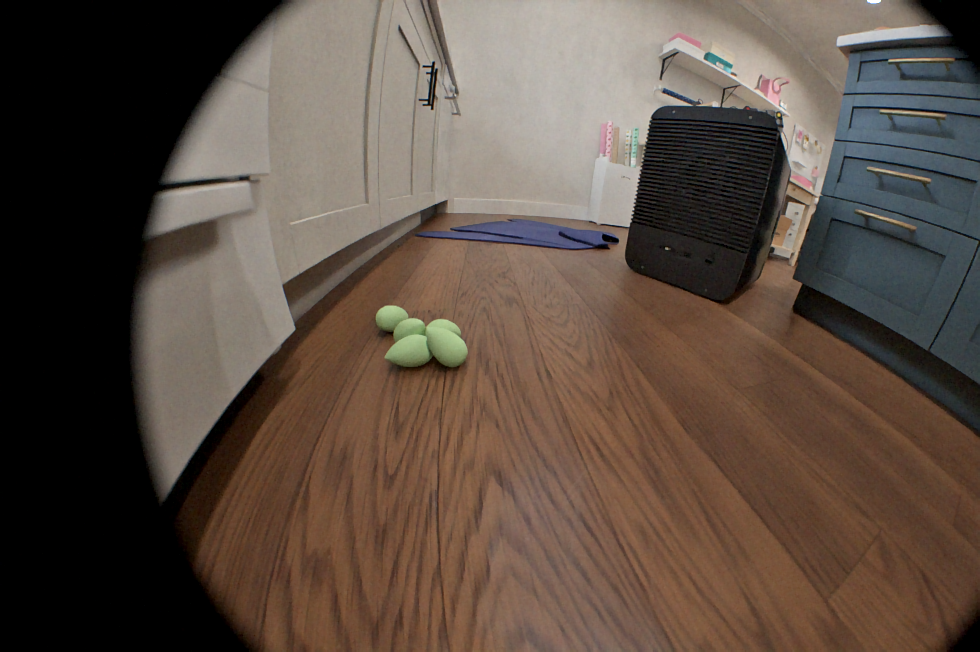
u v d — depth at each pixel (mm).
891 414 372
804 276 751
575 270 789
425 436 232
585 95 1701
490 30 1224
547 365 367
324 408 223
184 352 88
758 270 925
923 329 446
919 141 364
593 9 1320
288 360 264
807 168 2620
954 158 304
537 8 1219
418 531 157
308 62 174
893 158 437
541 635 118
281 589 85
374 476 182
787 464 263
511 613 126
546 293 595
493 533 171
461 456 223
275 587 84
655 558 172
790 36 1707
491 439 247
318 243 307
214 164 88
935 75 265
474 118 1544
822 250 689
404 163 706
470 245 921
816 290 784
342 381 262
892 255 504
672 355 441
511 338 412
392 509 164
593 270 818
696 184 668
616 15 1385
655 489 227
